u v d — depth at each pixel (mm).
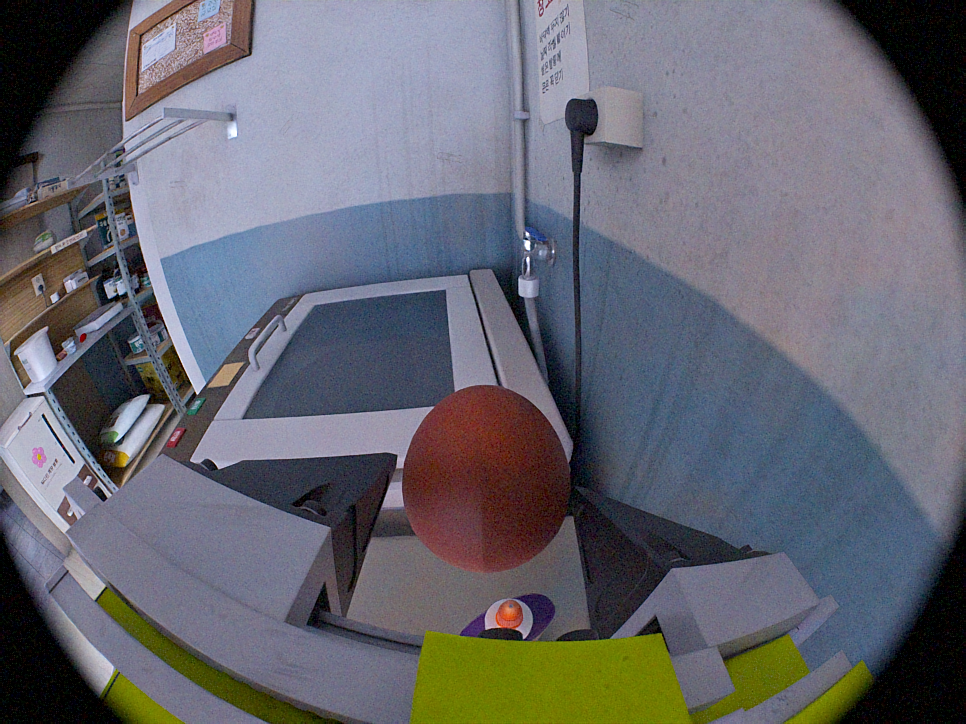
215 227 707
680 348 246
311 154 668
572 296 485
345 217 773
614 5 186
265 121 590
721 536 188
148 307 1593
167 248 694
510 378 449
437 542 93
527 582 272
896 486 58
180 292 777
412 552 302
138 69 333
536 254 537
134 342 1480
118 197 1135
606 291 373
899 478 57
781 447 141
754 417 166
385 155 705
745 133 128
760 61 89
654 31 160
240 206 696
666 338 265
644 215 268
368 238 813
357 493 71
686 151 189
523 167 608
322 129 638
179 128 517
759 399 162
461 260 880
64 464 651
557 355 589
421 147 707
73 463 715
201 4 296
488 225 837
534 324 589
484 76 621
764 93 100
